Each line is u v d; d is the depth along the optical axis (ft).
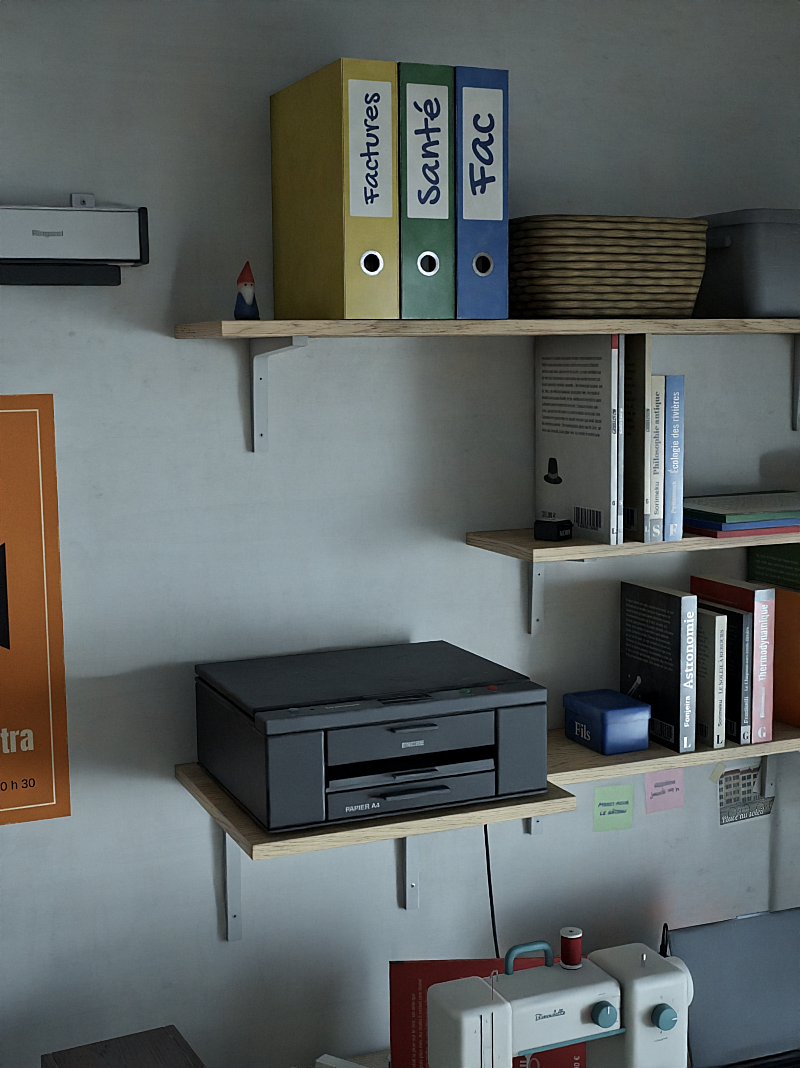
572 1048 6.837
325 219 6.027
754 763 8.150
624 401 6.854
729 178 7.655
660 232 6.637
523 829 7.595
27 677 6.471
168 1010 6.919
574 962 6.156
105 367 6.460
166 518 6.648
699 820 8.043
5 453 6.322
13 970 6.598
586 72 7.250
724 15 7.531
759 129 7.695
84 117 6.304
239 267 6.653
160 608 6.684
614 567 7.639
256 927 7.052
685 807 7.995
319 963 7.209
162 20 6.391
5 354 6.283
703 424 7.762
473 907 7.527
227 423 6.713
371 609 7.108
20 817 6.529
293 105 6.316
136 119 6.394
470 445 7.223
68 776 6.596
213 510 6.732
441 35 6.920
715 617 7.096
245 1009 7.078
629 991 6.035
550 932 7.733
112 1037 6.822
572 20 7.187
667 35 7.410
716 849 8.112
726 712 7.331
